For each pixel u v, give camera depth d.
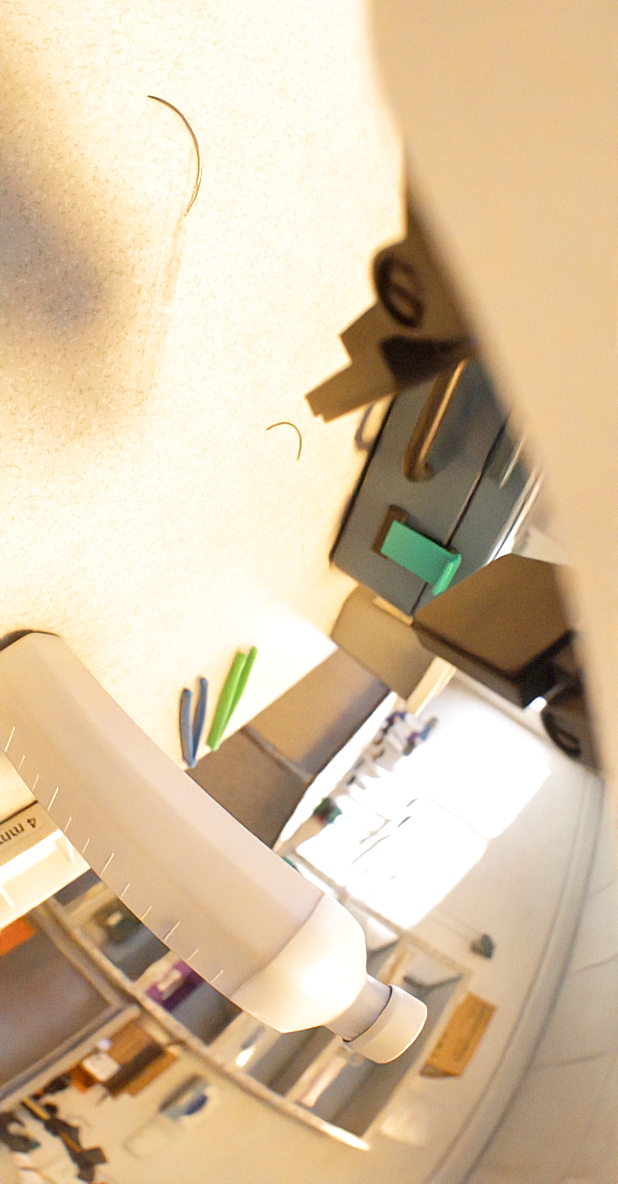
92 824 0.129
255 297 0.182
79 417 0.148
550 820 2.676
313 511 0.348
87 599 0.201
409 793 2.409
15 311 0.106
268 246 0.168
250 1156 0.775
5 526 0.144
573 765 3.180
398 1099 0.898
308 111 0.132
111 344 0.141
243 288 0.173
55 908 1.200
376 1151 0.854
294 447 0.278
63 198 0.095
